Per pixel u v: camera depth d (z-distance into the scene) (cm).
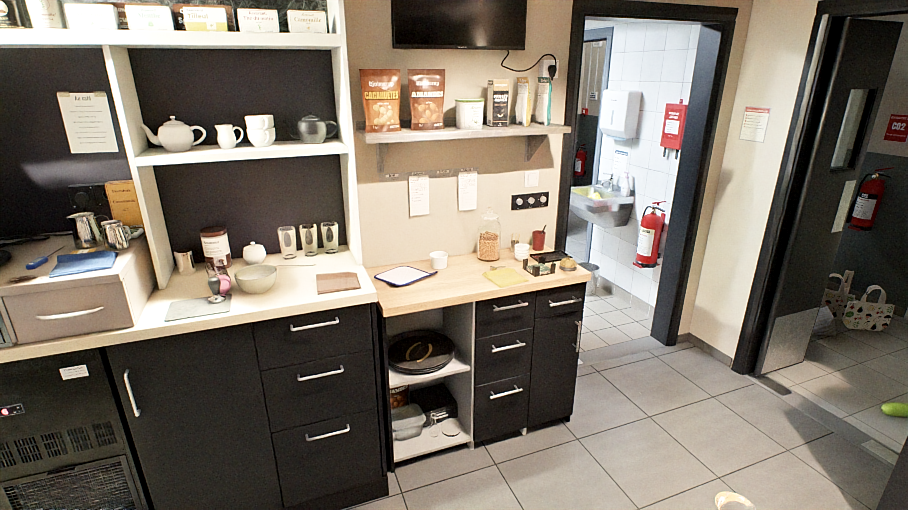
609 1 228.6
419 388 264.7
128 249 161.7
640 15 238.1
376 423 197.6
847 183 263.4
